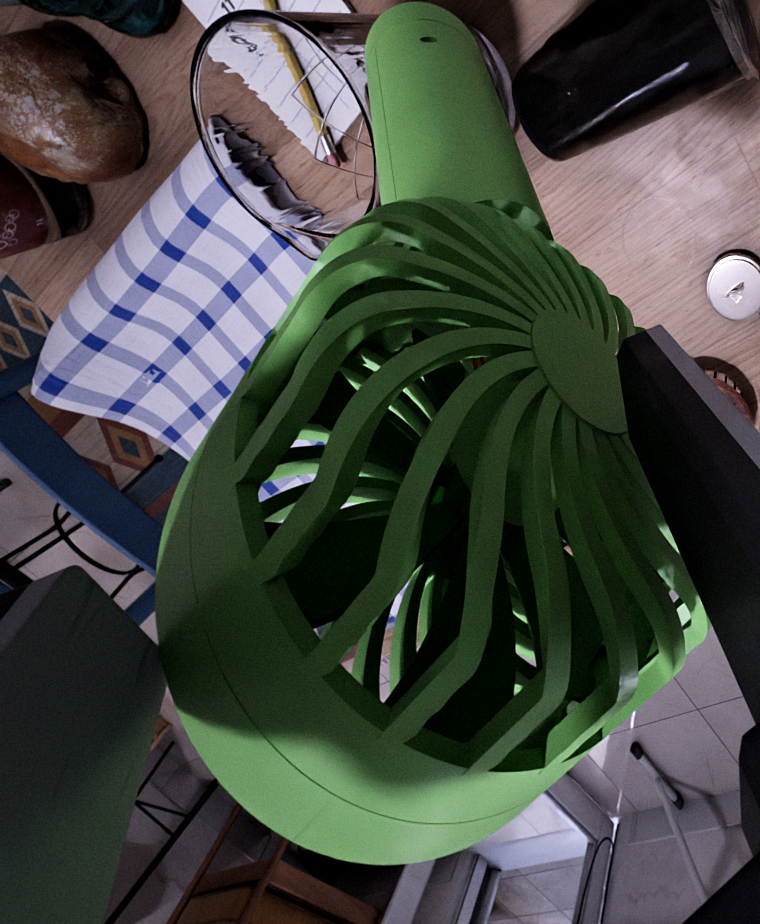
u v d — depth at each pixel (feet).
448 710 0.251
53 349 1.483
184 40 1.255
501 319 0.281
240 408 0.225
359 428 0.184
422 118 0.437
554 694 0.195
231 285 1.460
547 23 1.133
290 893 6.978
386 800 0.206
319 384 0.199
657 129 1.187
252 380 0.226
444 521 0.308
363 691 0.195
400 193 0.395
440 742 0.204
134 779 0.191
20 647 0.164
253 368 0.241
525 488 0.224
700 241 1.275
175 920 7.213
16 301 5.029
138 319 1.500
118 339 1.524
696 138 1.183
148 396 1.636
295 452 0.297
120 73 1.309
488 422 0.291
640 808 7.079
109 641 0.196
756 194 1.213
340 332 0.202
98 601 0.195
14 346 5.268
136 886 6.946
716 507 0.175
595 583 0.217
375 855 0.222
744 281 1.258
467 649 0.180
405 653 0.275
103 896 0.169
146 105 1.333
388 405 0.199
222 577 0.201
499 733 0.203
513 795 0.234
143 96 1.325
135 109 1.322
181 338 1.561
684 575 0.263
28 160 1.240
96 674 0.187
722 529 0.173
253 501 0.207
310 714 0.192
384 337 0.398
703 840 6.422
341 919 7.353
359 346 0.384
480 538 0.186
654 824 6.870
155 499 5.905
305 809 0.205
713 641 5.585
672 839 6.636
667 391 0.226
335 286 0.225
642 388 0.239
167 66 1.286
